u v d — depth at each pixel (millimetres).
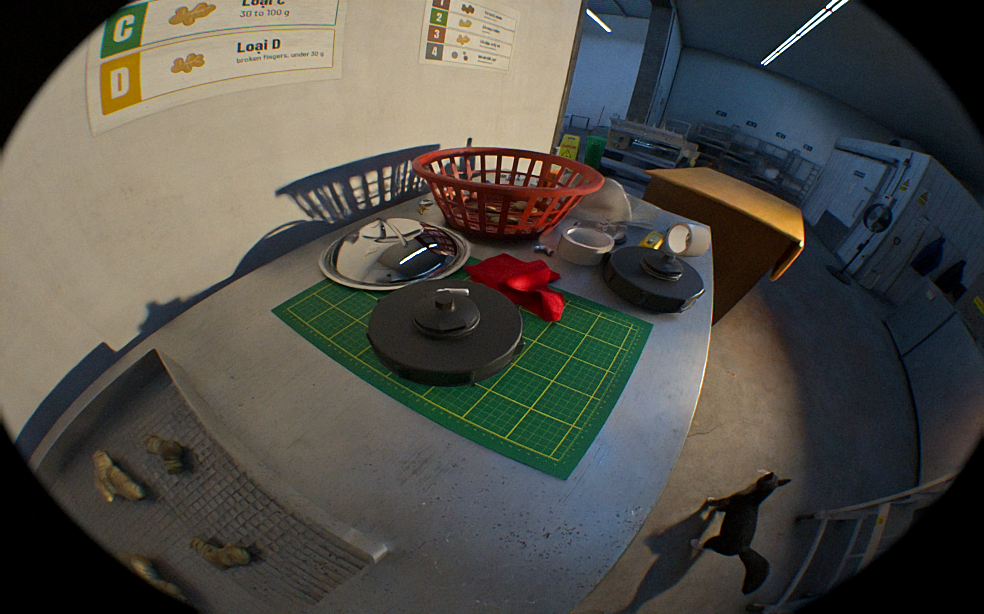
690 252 563
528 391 323
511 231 611
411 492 213
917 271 1652
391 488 213
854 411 941
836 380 1173
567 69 952
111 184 172
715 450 911
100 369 215
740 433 968
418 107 570
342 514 178
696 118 4620
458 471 238
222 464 186
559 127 1217
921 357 955
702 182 1286
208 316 351
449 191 665
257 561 96
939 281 1307
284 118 352
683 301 432
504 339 337
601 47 6611
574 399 317
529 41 656
